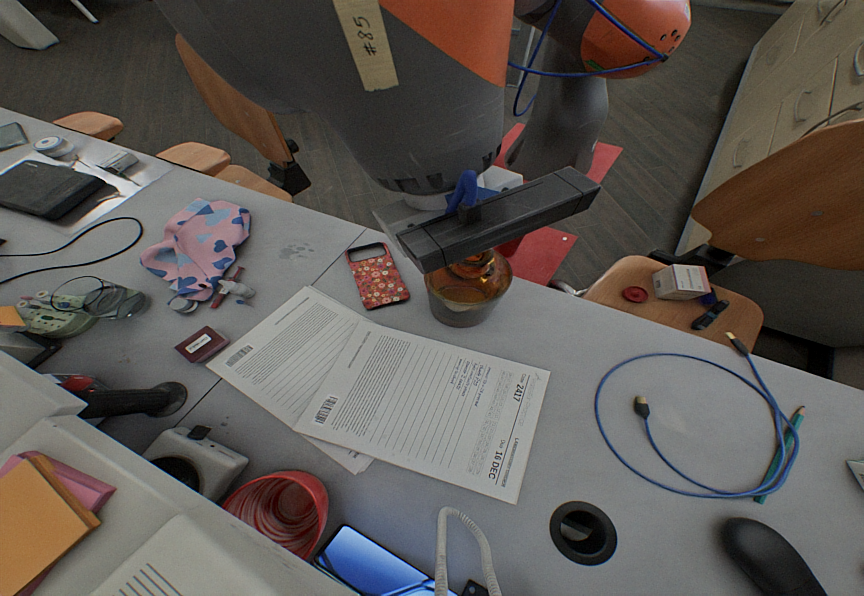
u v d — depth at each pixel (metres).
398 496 0.367
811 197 0.583
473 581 0.327
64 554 0.176
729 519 0.339
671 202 1.569
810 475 0.361
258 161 1.849
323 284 0.513
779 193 0.602
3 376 0.257
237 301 0.458
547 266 1.402
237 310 0.496
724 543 0.327
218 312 0.496
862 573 0.319
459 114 0.152
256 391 0.430
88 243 0.577
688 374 0.421
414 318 0.477
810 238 0.643
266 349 0.460
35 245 0.579
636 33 0.449
